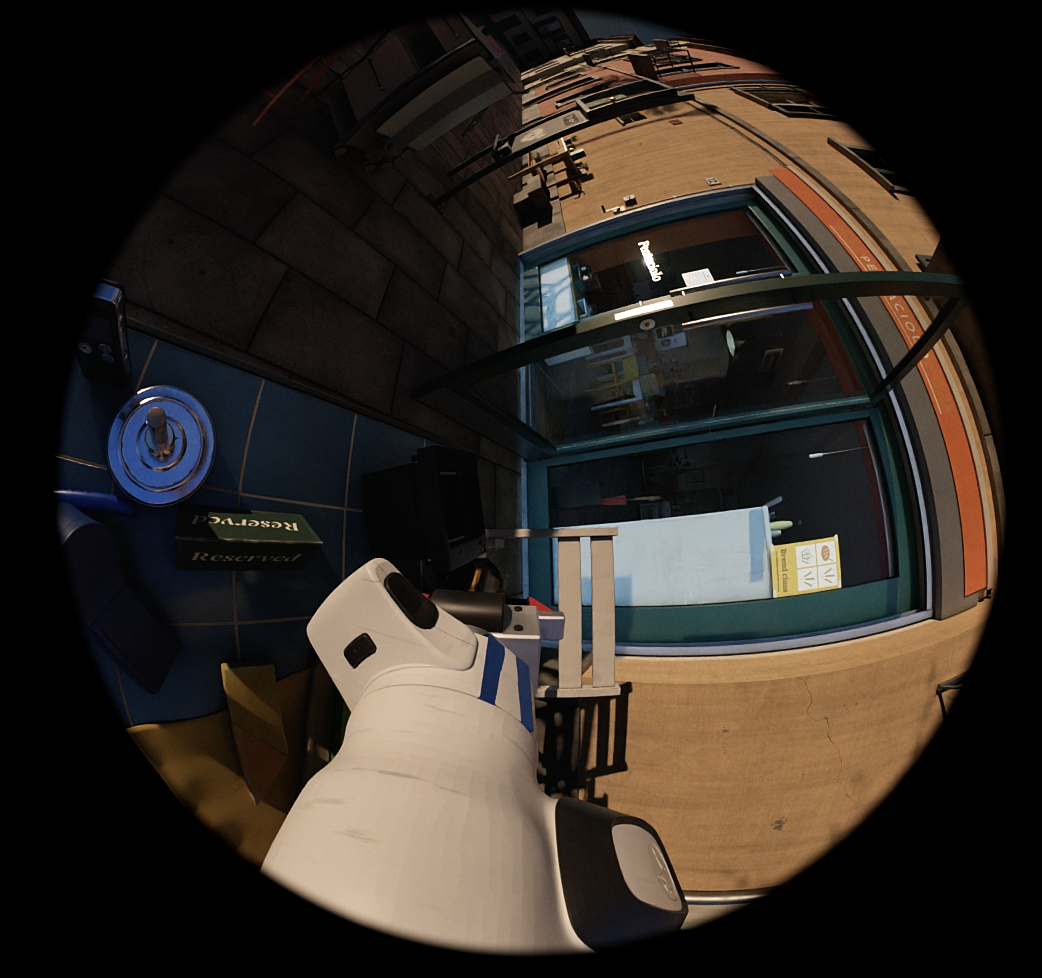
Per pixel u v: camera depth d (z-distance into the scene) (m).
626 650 1.432
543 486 2.034
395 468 0.241
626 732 1.042
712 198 1.737
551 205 2.686
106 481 0.071
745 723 0.818
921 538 0.744
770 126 1.468
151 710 0.060
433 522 0.232
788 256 1.413
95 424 0.062
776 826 0.529
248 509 0.167
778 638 1.117
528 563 1.964
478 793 0.057
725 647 1.193
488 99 0.696
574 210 2.564
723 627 1.315
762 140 1.534
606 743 1.065
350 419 0.260
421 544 0.249
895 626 0.732
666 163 2.115
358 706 0.090
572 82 4.420
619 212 2.172
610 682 0.656
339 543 0.235
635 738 1.015
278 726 0.130
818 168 1.204
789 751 0.673
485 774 0.067
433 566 0.231
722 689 0.914
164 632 0.084
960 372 0.630
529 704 0.113
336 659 0.113
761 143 1.542
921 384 0.764
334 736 0.164
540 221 2.734
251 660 0.142
